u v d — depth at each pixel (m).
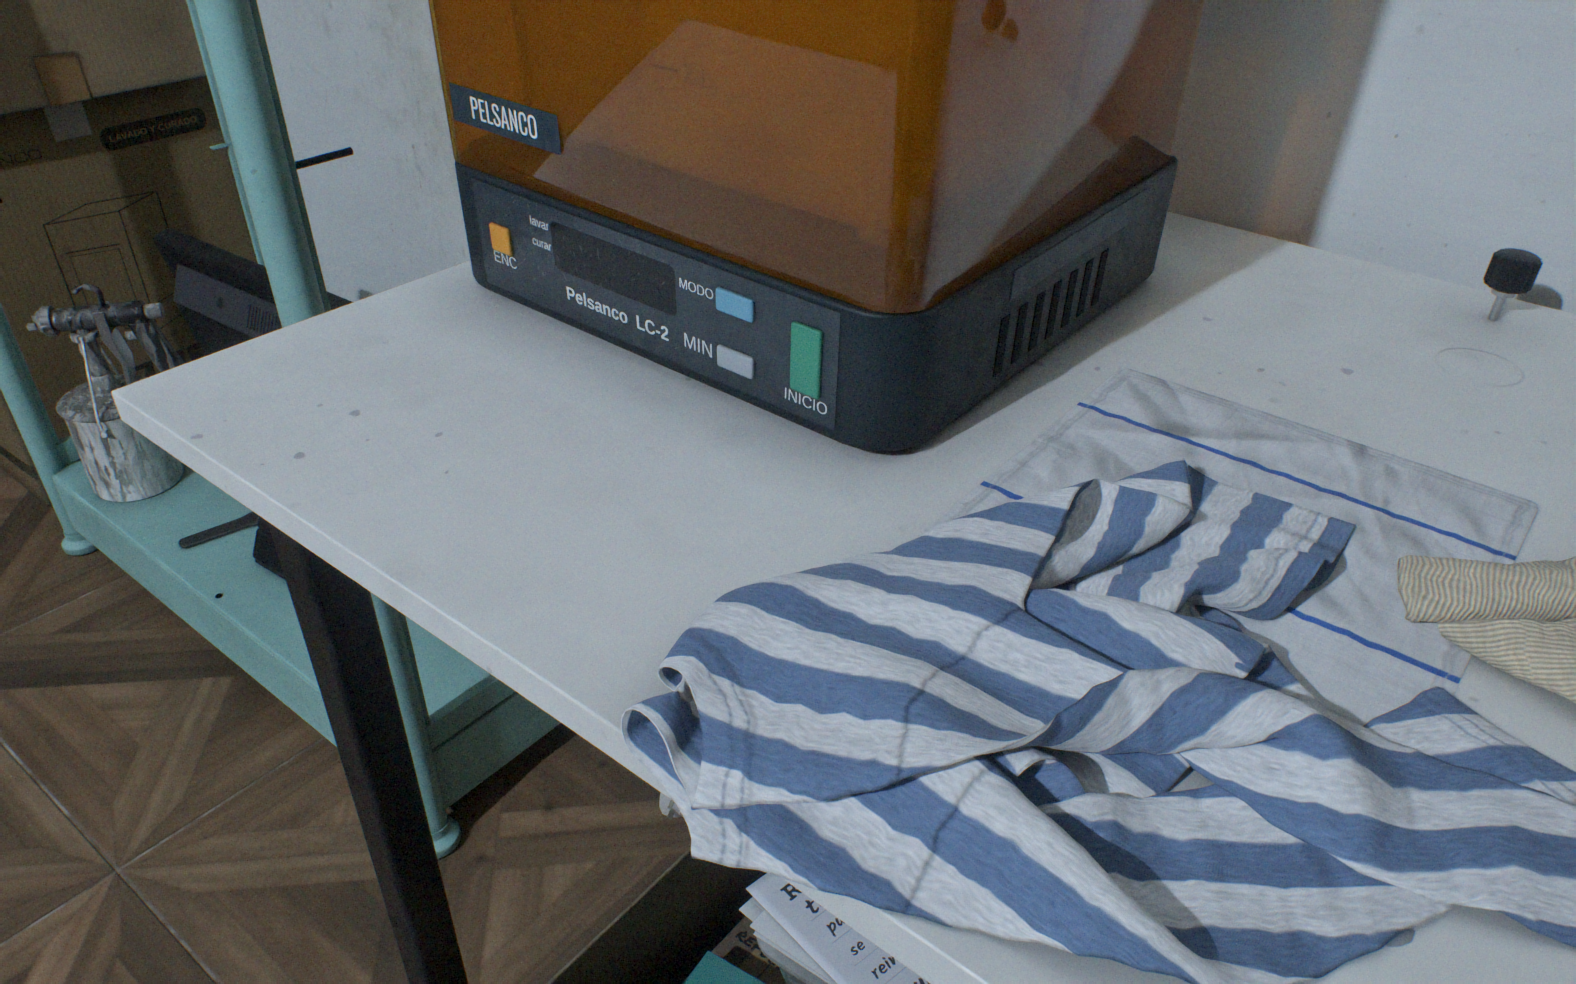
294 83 1.561
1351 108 0.748
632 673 0.413
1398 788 0.367
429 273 1.562
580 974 0.862
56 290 1.597
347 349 0.616
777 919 0.762
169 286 1.722
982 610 0.404
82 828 1.227
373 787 0.689
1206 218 0.842
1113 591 0.439
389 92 1.429
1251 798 0.362
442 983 0.822
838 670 0.385
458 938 1.124
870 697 0.371
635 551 0.473
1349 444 0.552
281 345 0.618
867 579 0.428
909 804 0.349
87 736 1.333
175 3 1.520
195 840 1.215
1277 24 0.754
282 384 0.583
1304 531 0.487
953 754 0.343
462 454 0.532
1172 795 0.367
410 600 0.453
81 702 1.378
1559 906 0.335
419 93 1.390
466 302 0.667
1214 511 0.499
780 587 0.419
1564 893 0.339
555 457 0.532
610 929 0.873
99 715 1.361
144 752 1.314
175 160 1.661
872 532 0.487
